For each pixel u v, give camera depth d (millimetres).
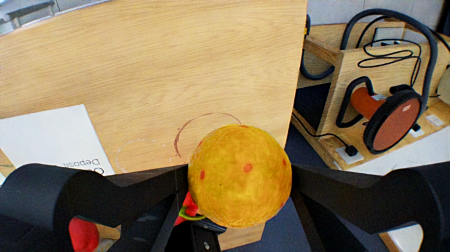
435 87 800
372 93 625
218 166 72
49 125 235
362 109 654
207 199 73
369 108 623
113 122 254
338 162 723
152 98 244
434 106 866
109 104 238
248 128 83
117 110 245
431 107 864
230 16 203
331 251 53
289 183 75
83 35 187
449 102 741
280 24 216
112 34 193
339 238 56
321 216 65
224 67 237
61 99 222
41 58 190
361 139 789
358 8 1103
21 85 201
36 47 182
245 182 68
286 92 275
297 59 246
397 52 612
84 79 214
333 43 1035
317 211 67
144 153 295
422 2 1109
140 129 268
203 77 240
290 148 906
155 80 231
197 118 274
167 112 260
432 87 793
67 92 219
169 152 303
